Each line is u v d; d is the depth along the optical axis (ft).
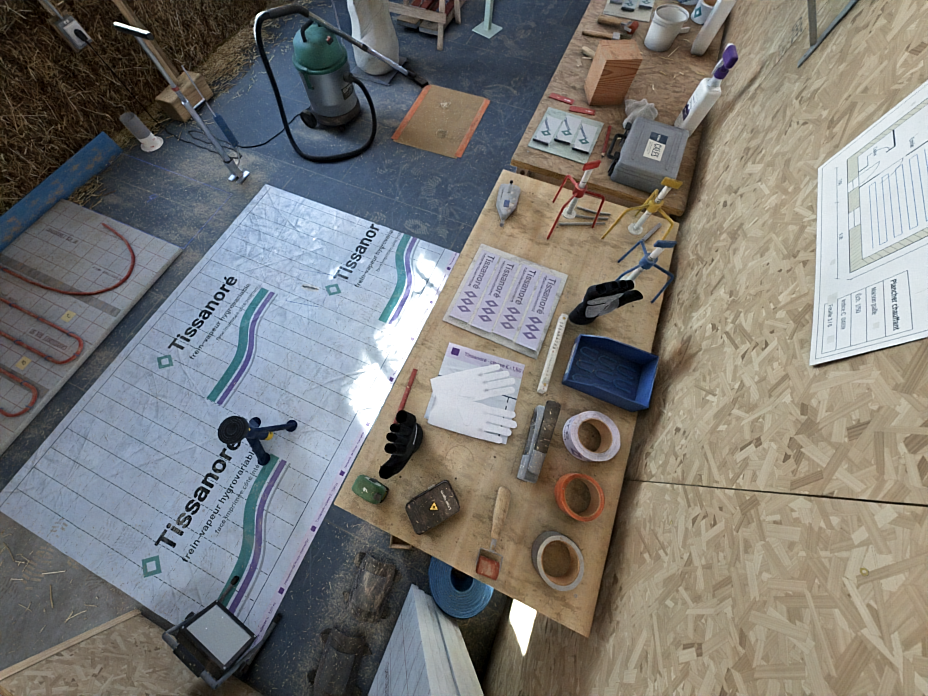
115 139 7.724
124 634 3.989
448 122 7.959
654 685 1.667
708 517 1.751
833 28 2.370
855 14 2.197
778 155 2.411
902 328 1.230
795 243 1.916
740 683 1.293
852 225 1.600
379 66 8.274
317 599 4.428
